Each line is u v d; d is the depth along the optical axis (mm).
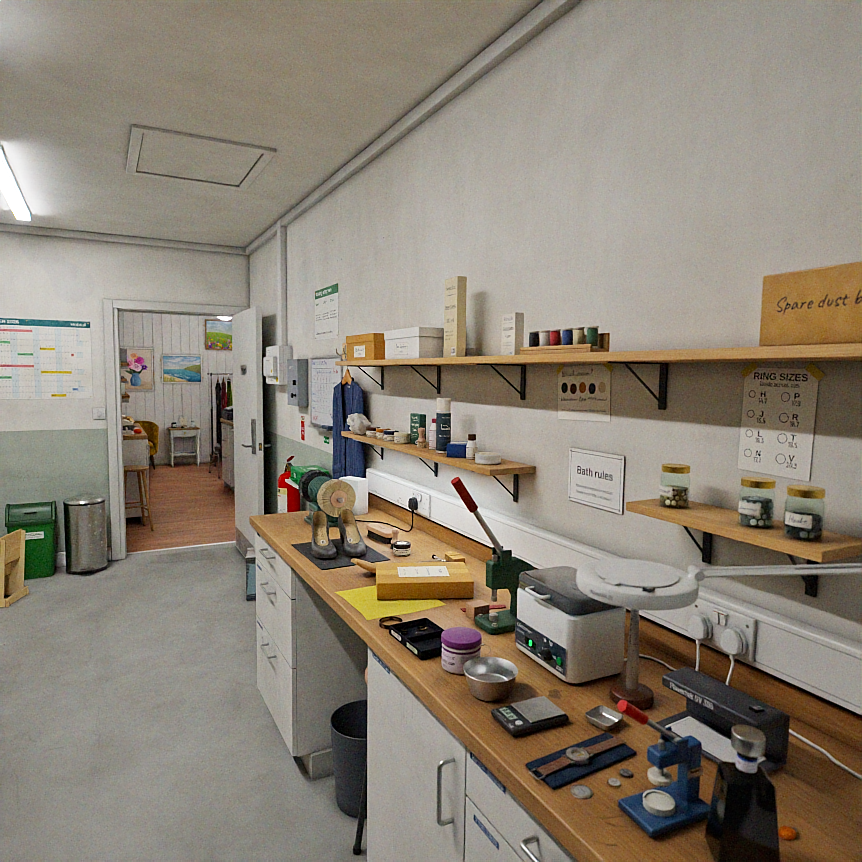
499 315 2072
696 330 1392
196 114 2585
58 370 4832
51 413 4837
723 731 1133
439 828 1307
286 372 4291
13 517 4551
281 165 3211
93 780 2373
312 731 2389
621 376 1596
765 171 1238
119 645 3537
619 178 1581
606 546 1663
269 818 2182
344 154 3038
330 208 3518
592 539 1710
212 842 2068
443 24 1896
